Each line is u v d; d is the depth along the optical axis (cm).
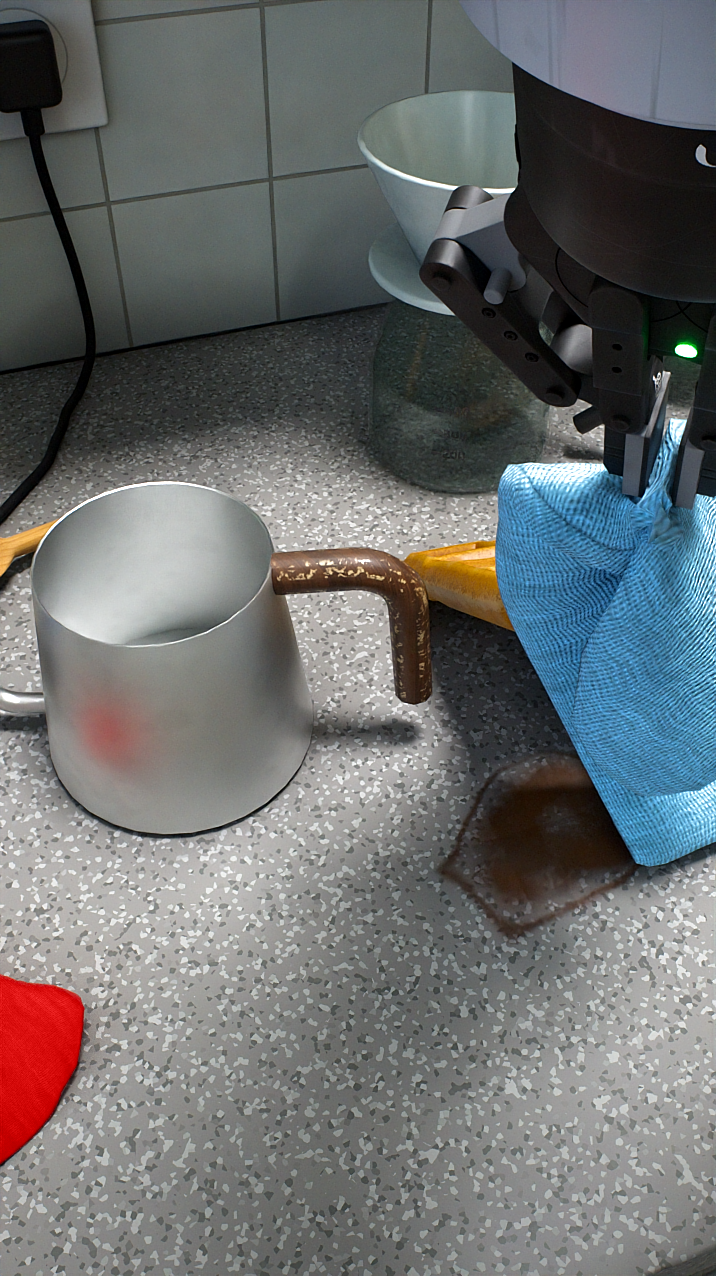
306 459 63.5
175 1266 34.8
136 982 41.5
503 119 55.6
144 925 43.2
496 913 43.6
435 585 49.1
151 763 42.9
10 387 68.5
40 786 47.7
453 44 63.9
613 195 18.3
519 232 23.8
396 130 54.5
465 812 46.9
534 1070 39.2
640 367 25.6
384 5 61.1
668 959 42.2
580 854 45.4
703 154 16.6
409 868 45.0
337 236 70.5
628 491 32.4
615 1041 40.0
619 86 14.9
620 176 17.8
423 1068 39.3
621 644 35.2
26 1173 36.7
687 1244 35.2
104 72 58.9
